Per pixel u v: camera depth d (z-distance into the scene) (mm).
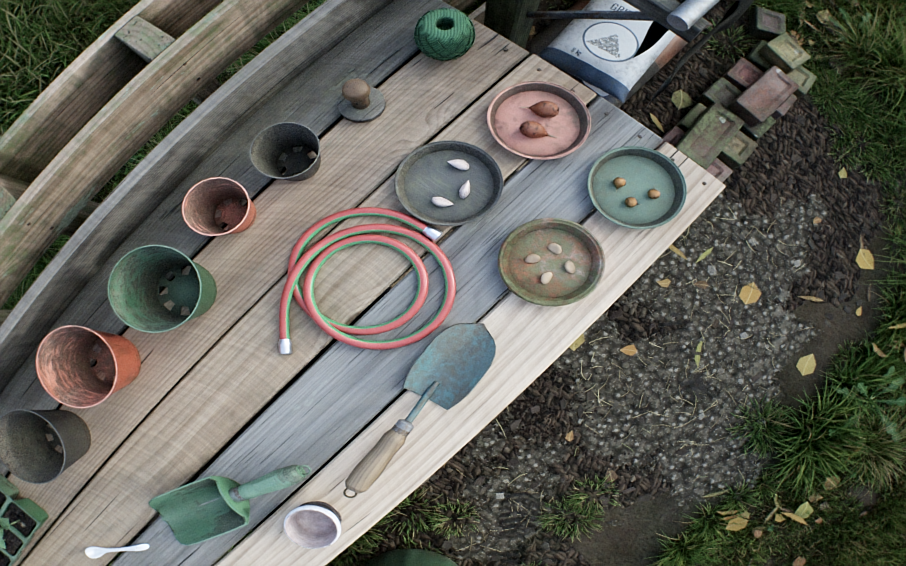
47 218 751
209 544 842
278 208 864
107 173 796
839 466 1623
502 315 859
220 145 868
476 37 876
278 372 854
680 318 1654
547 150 863
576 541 1629
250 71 759
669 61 1685
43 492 846
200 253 860
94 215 751
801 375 1648
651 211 859
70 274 790
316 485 846
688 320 1653
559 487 1636
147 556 840
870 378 1646
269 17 787
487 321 858
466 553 1627
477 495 1635
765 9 1629
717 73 1684
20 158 747
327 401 851
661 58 1624
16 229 705
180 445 851
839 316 1655
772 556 1624
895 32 1686
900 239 1661
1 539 720
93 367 851
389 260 860
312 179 868
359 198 867
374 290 858
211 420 852
